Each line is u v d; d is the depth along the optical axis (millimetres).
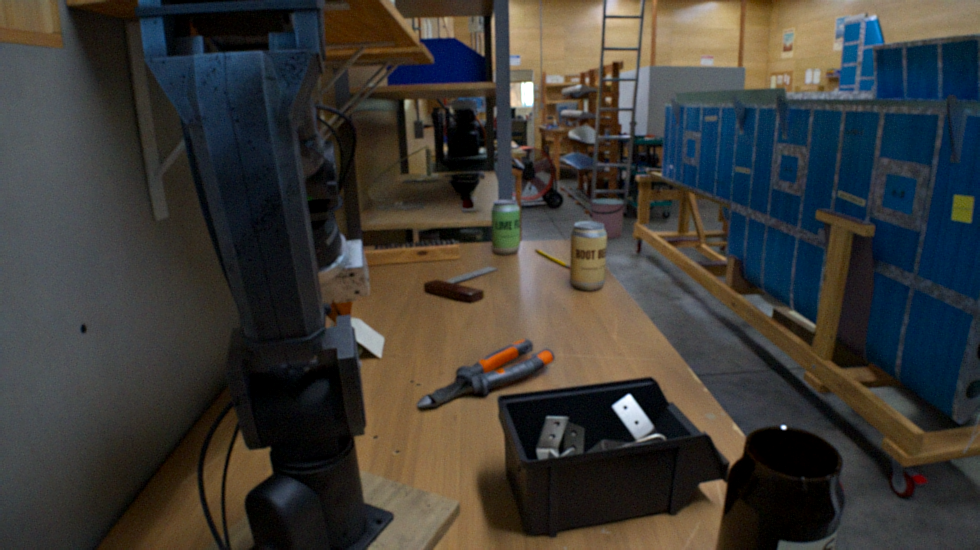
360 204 1650
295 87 248
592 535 439
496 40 1342
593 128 7370
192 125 244
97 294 461
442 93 1675
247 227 275
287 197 274
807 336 2629
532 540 435
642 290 3768
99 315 462
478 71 1465
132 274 516
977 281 1433
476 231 2553
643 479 441
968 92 1970
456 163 2798
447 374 720
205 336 665
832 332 2047
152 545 422
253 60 236
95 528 431
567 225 5843
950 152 1508
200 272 659
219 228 278
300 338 326
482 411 630
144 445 519
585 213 6466
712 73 6922
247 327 318
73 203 431
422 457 547
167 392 570
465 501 483
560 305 959
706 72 6918
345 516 395
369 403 651
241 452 554
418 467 531
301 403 360
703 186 3401
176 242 604
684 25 11804
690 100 3754
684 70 6907
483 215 1554
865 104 1880
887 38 8252
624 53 11939
